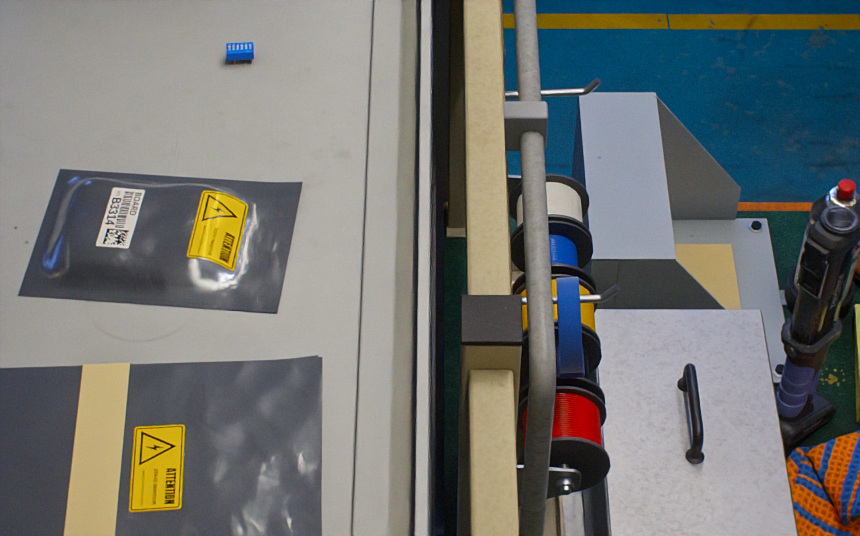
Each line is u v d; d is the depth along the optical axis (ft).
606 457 4.262
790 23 11.756
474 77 3.487
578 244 4.764
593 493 5.212
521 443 4.974
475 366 2.974
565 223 4.702
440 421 8.310
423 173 3.071
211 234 3.047
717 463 4.914
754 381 5.113
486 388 2.951
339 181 3.197
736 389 5.093
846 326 6.621
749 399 5.068
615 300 6.065
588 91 4.489
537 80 3.699
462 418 3.090
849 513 5.895
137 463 2.733
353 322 2.967
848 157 10.879
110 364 2.867
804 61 11.495
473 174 3.300
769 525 4.773
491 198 3.257
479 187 3.277
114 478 2.712
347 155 3.243
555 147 10.950
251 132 3.286
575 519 5.575
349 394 2.861
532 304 3.267
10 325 2.965
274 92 3.362
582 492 5.645
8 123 3.305
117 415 2.795
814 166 10.826
